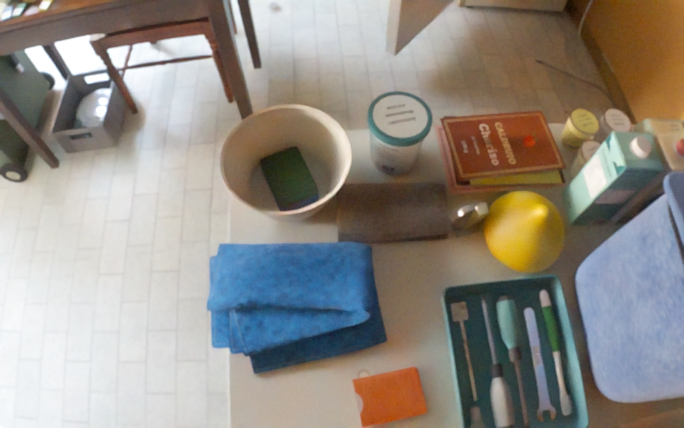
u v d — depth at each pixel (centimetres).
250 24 157.4
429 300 65.2
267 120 69.7
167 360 132.4
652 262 44.3
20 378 127.7
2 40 100.7
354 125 168.5
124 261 145.8
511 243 63.5
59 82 181.3
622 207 66.7
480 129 71.8
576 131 71.0
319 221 70.4
